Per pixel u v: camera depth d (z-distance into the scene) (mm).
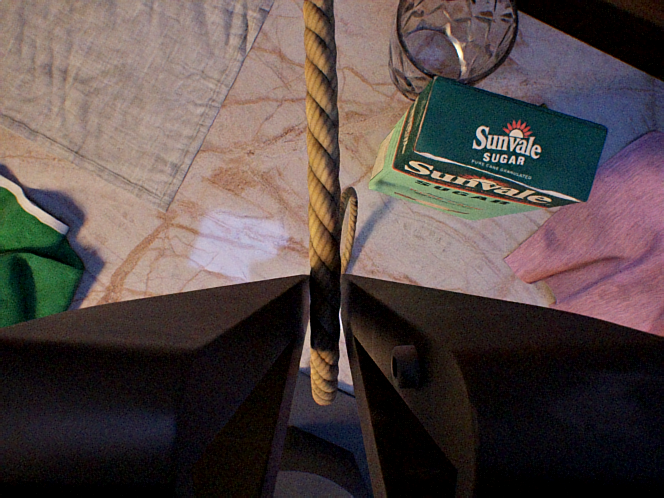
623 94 455
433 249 450
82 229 438
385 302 74
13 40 432
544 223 452
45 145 435
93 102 436
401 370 56
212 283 443
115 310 62
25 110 434
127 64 436
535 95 452
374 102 446
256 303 73
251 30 440
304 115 444
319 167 102
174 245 441
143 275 440
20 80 433
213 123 441
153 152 438
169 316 60
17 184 435
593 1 610
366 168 447
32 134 434
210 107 440
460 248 451
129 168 438
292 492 365
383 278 449
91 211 438
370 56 446
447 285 451
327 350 112
